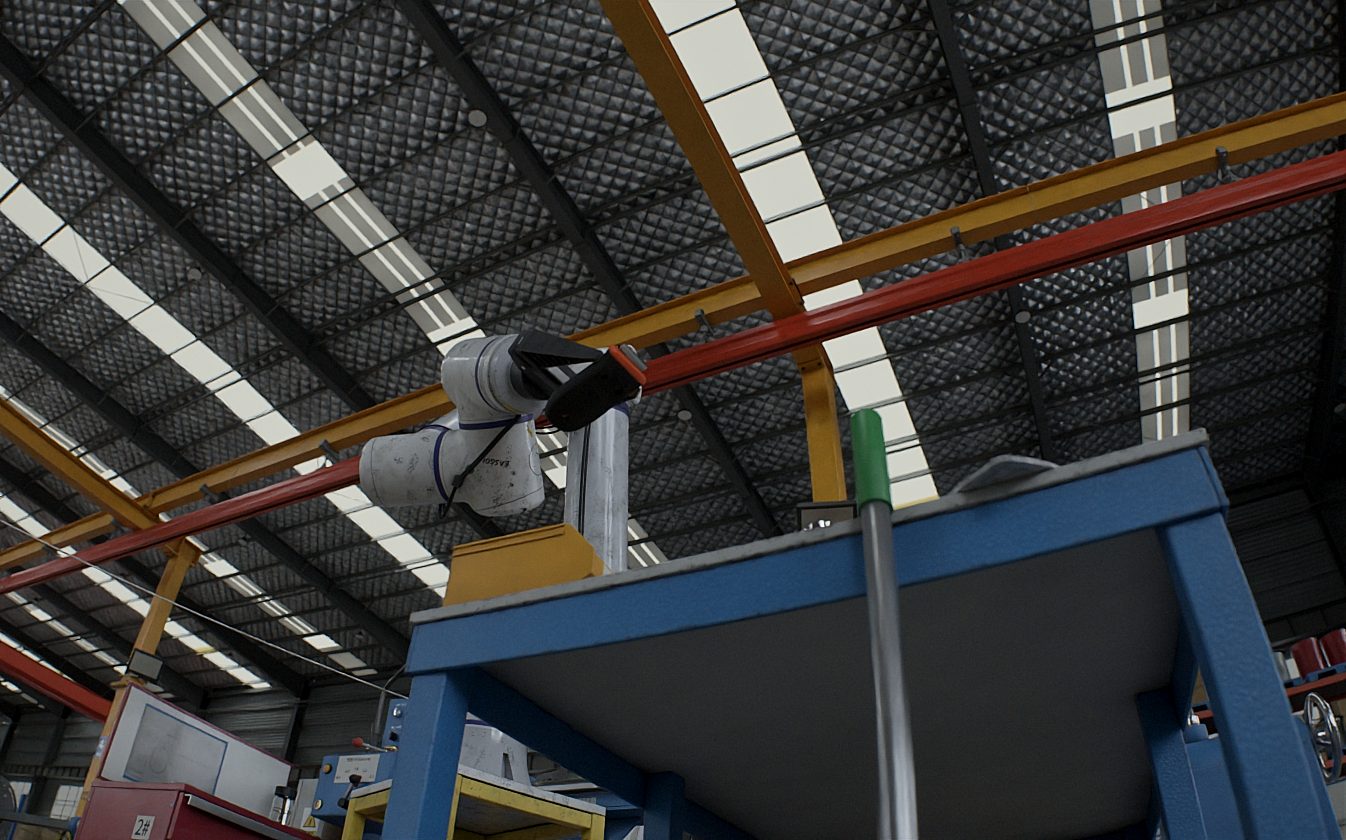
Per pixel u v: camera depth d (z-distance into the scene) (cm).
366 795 127.7
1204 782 150.0
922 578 54.8
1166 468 50.6
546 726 88.4
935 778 104.9
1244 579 44.1
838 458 434.4
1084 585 64.4
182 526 622.4
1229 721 39.8
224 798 218.8
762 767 101.7
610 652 76.6
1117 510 50.7
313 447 603.5
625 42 334.9
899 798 40.3
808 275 463.3
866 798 112.4
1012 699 83.2
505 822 133.3
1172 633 71.3
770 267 423.9
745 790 110.0
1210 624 43.7
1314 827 33.9
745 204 395.4
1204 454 49.7
